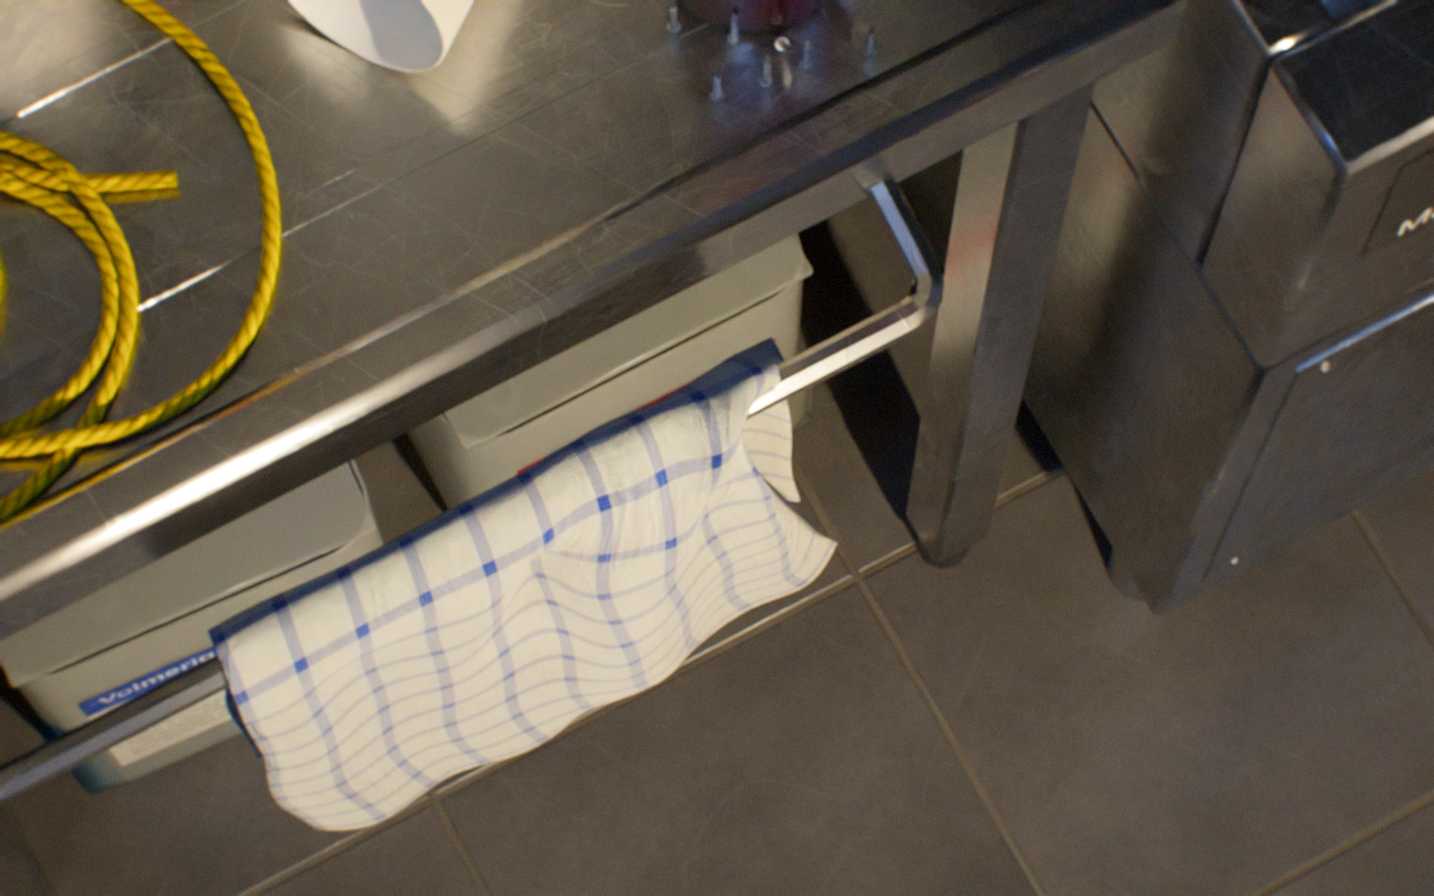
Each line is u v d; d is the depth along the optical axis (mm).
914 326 1487
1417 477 2327
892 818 2259
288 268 1446
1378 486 2121
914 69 1459
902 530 2318
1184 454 1909
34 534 1399
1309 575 2307
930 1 1482
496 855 2252
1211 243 1690
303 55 1475
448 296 1433
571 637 1574
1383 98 1490
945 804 2262
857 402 2345
